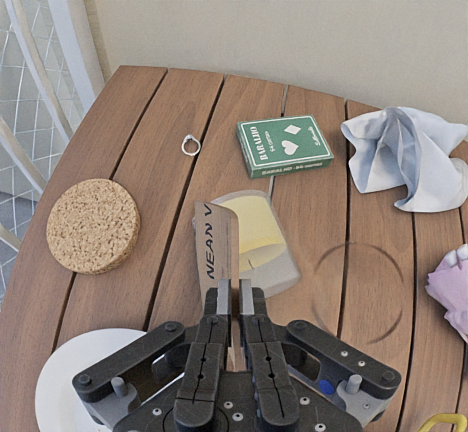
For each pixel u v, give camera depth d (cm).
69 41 36.5
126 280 27.0
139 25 37.9
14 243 34.5
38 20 36.0
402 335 25.6
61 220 27.4
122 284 26.8
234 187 32.3
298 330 12.6
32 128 65.1
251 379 10.0
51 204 30.1
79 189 29.1
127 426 7.5
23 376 21.0
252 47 39.3
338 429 7.4
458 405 21.2
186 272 27.8
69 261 25.5
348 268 28.8
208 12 35.1
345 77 40.3
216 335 12.4
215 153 34.2
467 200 33.7
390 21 30.0
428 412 21.3
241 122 34.0
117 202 28.7
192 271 27.9
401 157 30.2
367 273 28.6
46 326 24.0
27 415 18.9
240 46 39.5
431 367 23.7
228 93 39.0
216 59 42.3
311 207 31.7
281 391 8.5
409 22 29.0
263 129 33.7
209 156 34.0
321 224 30.9
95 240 26.7
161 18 36.6
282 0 31.7
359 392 9.5
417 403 21.9
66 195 28.7
